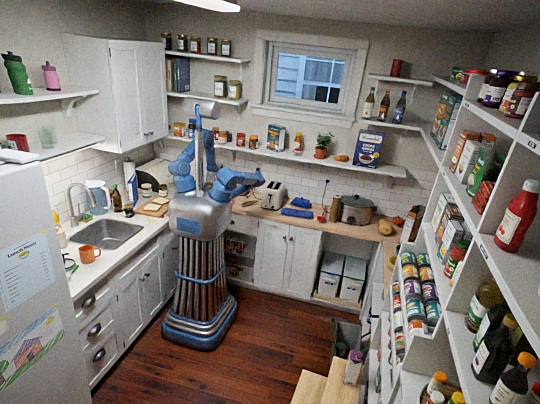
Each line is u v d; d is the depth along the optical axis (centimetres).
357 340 271.4
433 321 142.8
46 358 155.0
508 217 94.9
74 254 214.3
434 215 174.4
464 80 177.1
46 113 216.6
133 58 236.0
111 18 252.5
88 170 258.8
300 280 308.3
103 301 211.5
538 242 102.4
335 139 291.0
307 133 294.4
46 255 141.9
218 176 225.2
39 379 155.0
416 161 283.2
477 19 169.6
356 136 285.9
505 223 96.2
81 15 228.7
